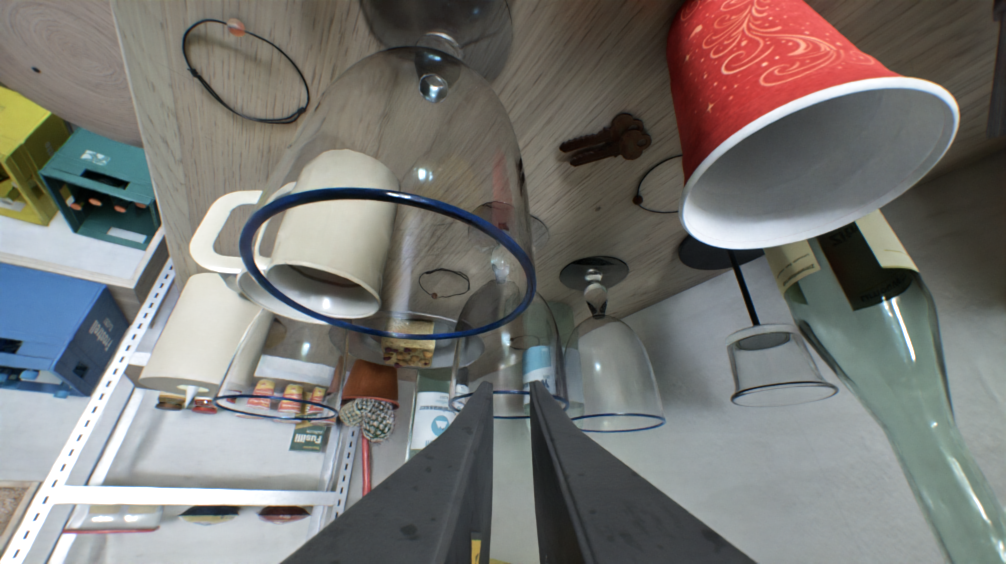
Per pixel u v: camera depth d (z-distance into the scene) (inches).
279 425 65.13
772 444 12.59
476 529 2.40
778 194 6.71
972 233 10.11
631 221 12.73
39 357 42.55
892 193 5.49
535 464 3.16
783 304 13.50
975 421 9.19
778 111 4.34
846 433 11.11
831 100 6.19
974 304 9.73
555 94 8.79
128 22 7.58
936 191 10.94
